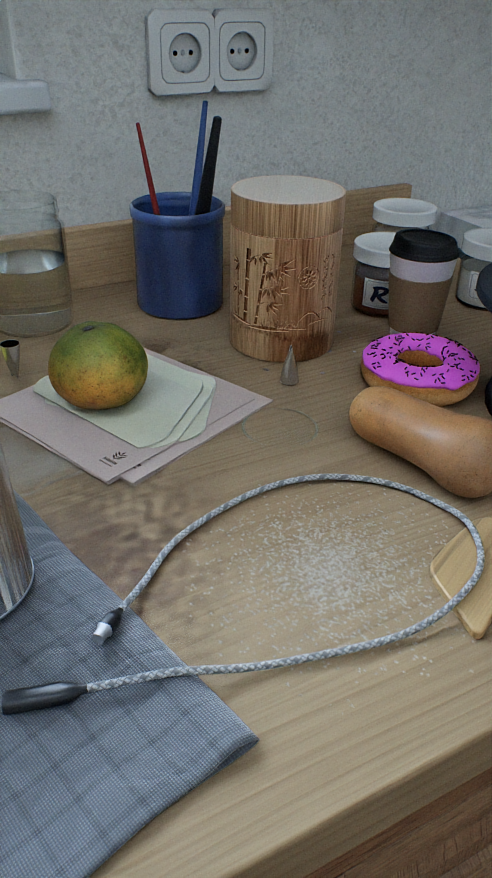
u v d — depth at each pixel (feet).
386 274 2.696
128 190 2.865
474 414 2.114
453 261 2.309
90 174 2.765
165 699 1.249
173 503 1.739
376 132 3.287
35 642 1.365
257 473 1.848
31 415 2.037
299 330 2.306
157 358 2.255
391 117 3.288
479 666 1.348
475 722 1.247
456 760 1.221
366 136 3.272
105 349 1.912
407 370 2.094
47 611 1.431
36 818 1.084
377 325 2.630
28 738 1.196
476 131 3.559
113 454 1.882
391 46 3.121
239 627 1.417
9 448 1.923
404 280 2.333
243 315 2.335
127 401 1.999
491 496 1.786
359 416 1.898
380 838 1.623
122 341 1.952
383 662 1.352
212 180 2.412
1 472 1.316
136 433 1.945
